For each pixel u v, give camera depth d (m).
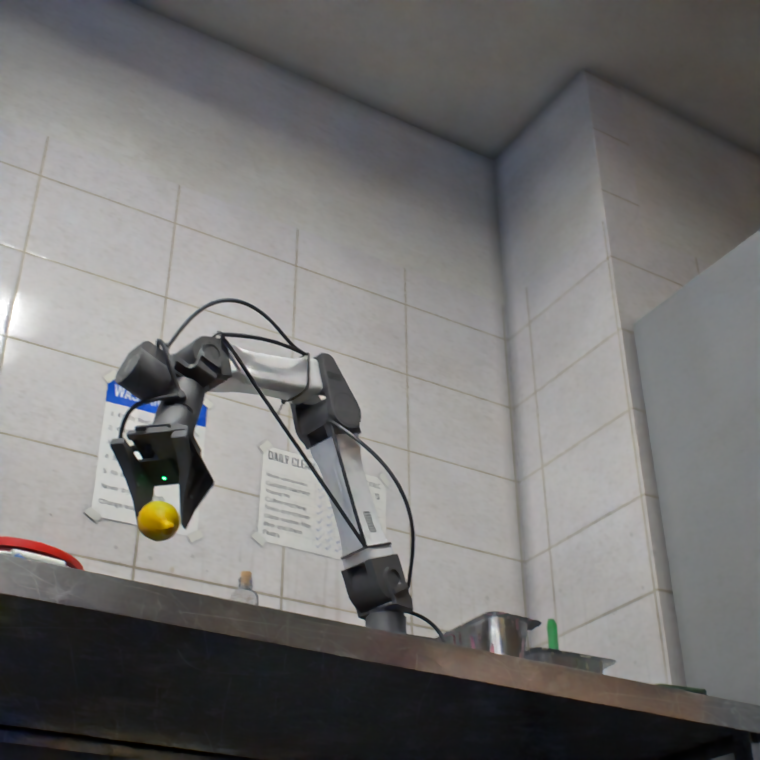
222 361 1.585
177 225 2.458
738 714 1.741
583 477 2.434
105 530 2.037
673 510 2.191
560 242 2.765
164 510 1.416
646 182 2.790
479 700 1.662
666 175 2.856
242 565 2.152
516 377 2.775
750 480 2.036
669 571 2.180
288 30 2.781
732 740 1.859
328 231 2.696
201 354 1.548
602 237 2.614
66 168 2.370
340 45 2.822
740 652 1.950
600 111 2.831
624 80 2.927
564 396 2.576
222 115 2.690
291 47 2.827
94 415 2.134
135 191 2.440
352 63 2.872
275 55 2.848
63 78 2.481
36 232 2.256
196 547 2.118
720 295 2.238
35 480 2.011
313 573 2.228
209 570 2.110
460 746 1.888
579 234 2.701
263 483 2.262
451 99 2.980
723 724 1.714
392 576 1.656
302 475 2.321
